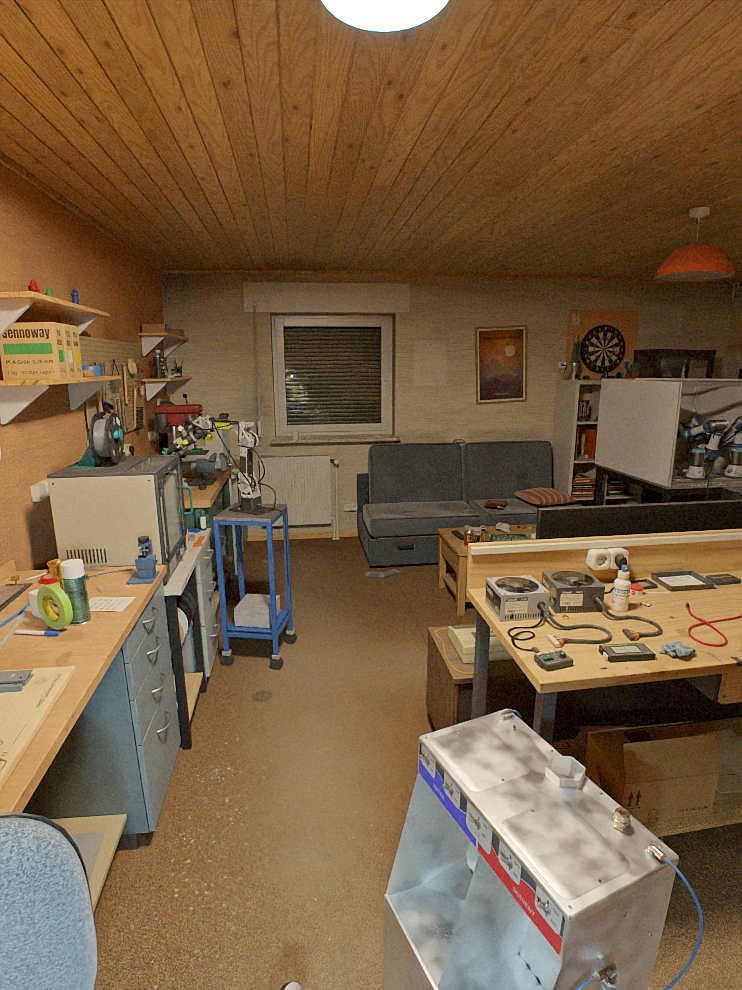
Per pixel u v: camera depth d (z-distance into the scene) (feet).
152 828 5.874
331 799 6.677
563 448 16.605
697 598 5.766
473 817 3.166
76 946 2.402
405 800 6.656
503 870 2.921
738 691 4.676
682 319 17.016
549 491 15.245
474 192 8.323
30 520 7.137
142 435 12.631
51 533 7.750
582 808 3.090
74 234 8.821
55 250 8.084
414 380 16.344
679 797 5.373
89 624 5.191
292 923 5.103
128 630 5.208
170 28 4.072
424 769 3.712
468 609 11.989
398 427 16.610
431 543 14.353
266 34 4.199
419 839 3.976
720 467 15.017
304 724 8.128
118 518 6.740
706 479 12.829
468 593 6.071
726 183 7.601
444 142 6.406
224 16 3.950
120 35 4.141
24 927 2.224
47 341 6.380
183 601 8.107
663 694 7.039
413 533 14.184
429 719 8.232
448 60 4.604
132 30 4.076
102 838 5.436
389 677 9.374
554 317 16.461
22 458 6.976
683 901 5.223
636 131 5.979
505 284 16.038
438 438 16.857
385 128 6.020
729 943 4.775
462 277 15.828
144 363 12.965
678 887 5.379
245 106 5.440
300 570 14.346
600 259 13.508
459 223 10.184
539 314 16.379
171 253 12.606
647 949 2.847
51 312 7.663
